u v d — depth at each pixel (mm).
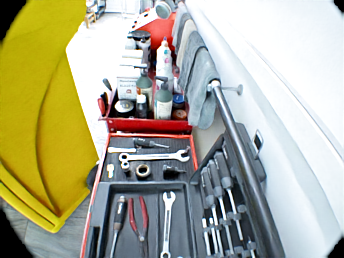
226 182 383
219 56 569
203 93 449
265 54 322
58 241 1006
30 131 659
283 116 241
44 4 487
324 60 195
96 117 1836
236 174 337
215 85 398
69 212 1097
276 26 286
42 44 565
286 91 235
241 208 328
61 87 740
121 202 524
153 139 762
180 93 1077
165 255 463
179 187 612
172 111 949
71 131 903
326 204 184
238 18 432
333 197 155
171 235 504
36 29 507
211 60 477
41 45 563
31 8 451
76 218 1134
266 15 313
